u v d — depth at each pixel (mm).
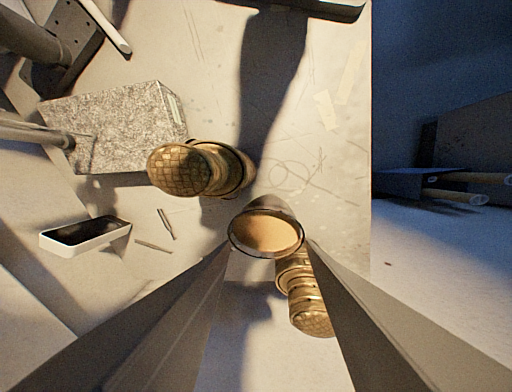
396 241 473
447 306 262
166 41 180
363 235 233
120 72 201
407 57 756
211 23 167
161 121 176
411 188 717
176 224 284
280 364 217
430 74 766
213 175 101
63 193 307
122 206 288
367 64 160
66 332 249
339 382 191
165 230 294
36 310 226
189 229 283
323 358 217
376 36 746
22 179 261
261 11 157
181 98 201
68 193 315
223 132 209
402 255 406
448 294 283
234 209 252
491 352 198
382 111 852
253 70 177
